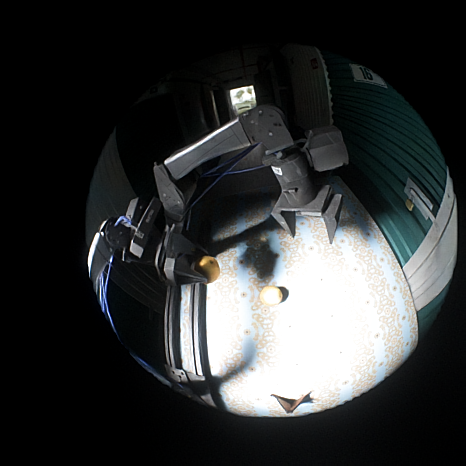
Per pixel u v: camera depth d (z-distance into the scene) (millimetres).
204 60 1227
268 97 2844
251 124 190
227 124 194
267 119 183
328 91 780
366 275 495
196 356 336
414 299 463
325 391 240
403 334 289
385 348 287
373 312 398
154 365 589
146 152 1356
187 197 319
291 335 409
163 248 265
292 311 463
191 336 387
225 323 456
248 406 215
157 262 234
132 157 1086
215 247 681
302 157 243
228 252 654
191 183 329
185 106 2074
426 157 285
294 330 419
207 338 417
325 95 848
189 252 348
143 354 560
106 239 152
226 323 456
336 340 370
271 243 656
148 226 217
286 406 186
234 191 2481
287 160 238
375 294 438
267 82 2465
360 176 873
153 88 760
